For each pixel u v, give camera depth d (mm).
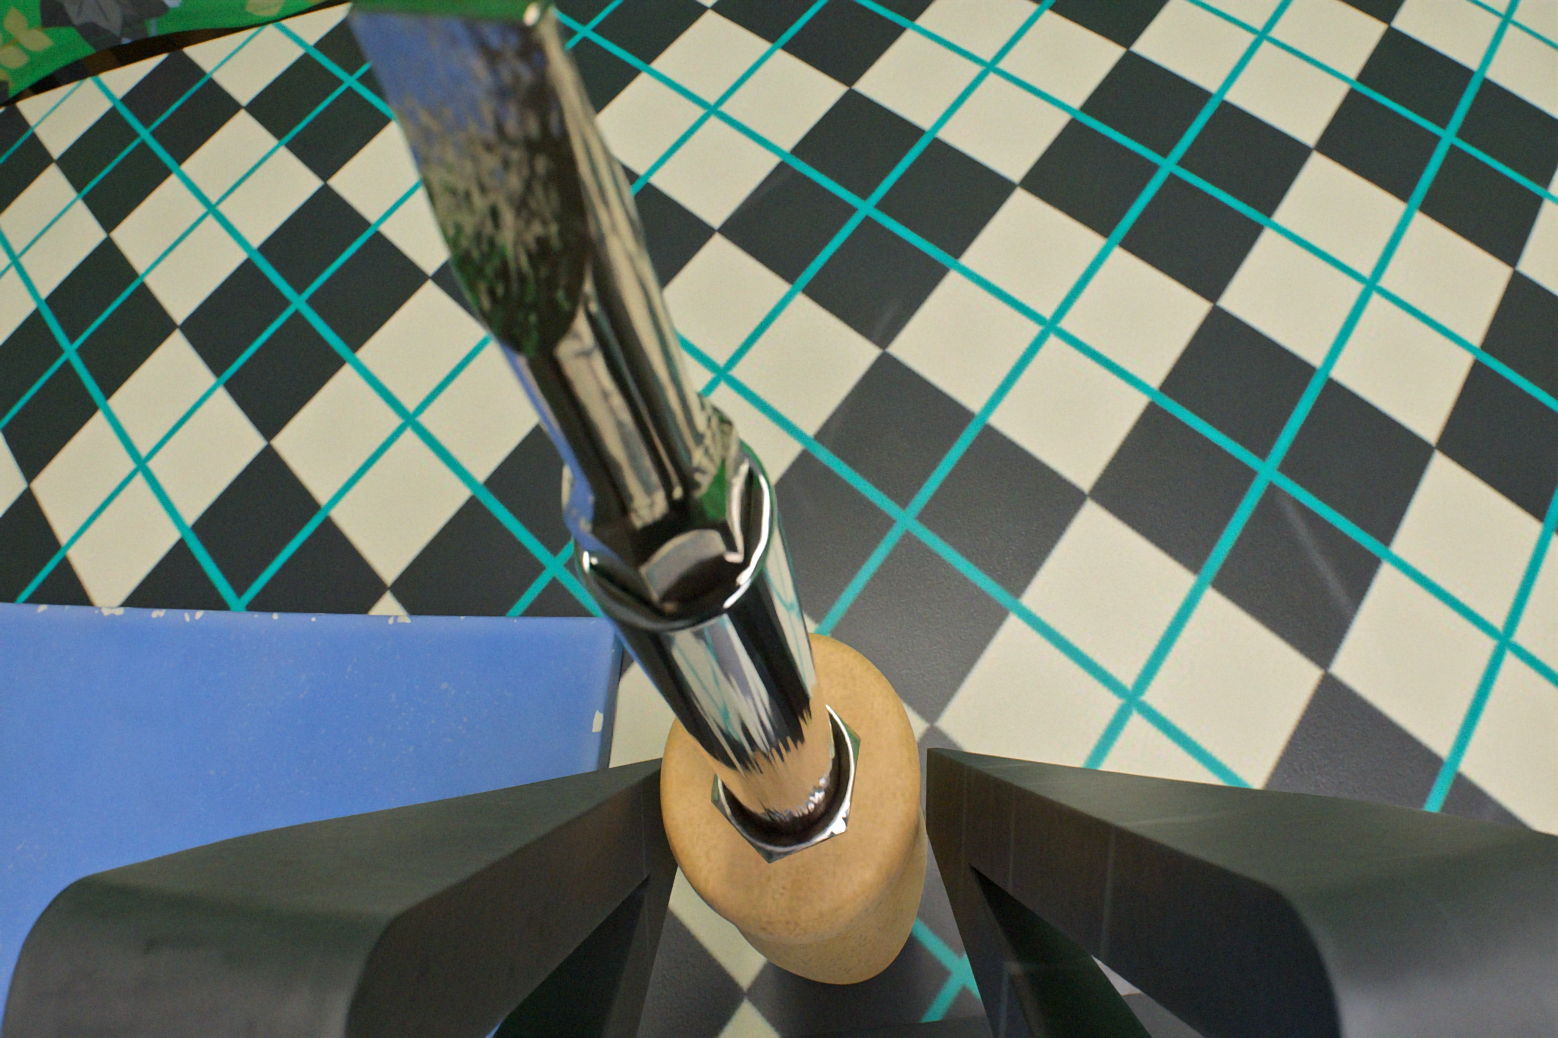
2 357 276
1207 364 225
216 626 215
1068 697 195
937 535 214
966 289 242
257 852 55
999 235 248
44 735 208
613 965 88
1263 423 217
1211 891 51
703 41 294
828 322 243
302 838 60
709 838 89
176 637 215
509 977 59
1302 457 212
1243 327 228
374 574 226
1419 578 197
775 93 280
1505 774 177
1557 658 185
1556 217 232
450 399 246
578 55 298
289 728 202
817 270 250
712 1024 177
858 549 215
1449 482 205
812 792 80
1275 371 222
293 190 289
